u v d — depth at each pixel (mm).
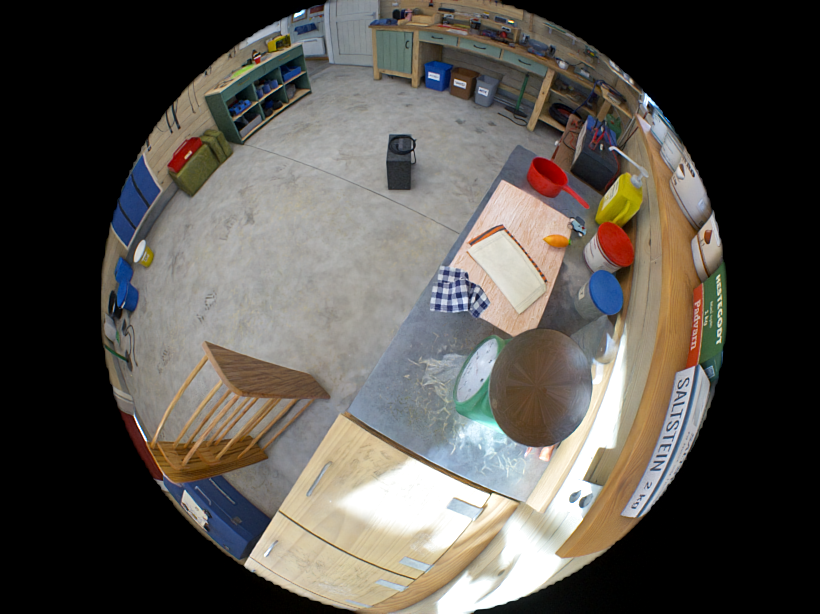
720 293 145
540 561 316
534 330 473
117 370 1199
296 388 1036
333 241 1751
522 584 264
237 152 2100
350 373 1489
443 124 2192
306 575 467
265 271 1674
